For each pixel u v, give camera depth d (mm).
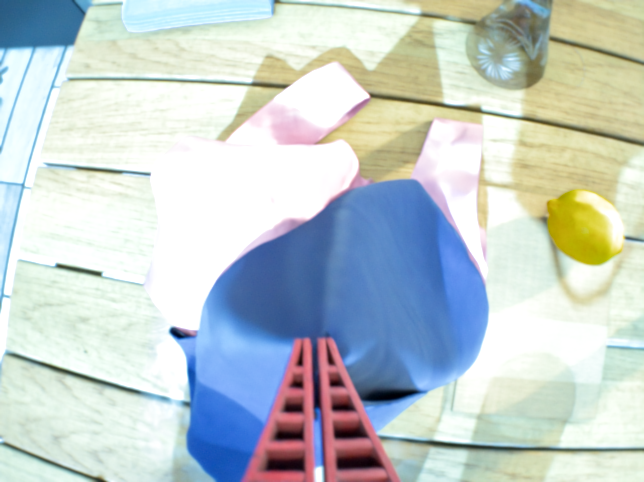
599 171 366
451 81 387
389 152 379
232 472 330
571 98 378
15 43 1226
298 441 91
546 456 330
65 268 401
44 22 1097
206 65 403
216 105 396
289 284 203
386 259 241
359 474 83
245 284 237
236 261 267
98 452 352
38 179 397
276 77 396
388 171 377
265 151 309
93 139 399
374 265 206
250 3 393
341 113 360
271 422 96
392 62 392
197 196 270
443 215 286
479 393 339
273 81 396
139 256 378
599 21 390
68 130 403
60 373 365
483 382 341
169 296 321
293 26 404
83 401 360
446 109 383
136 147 394
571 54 385
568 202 317
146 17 398
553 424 334
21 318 375
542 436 334
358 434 100
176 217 274
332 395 105
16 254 1162
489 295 351
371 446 90
